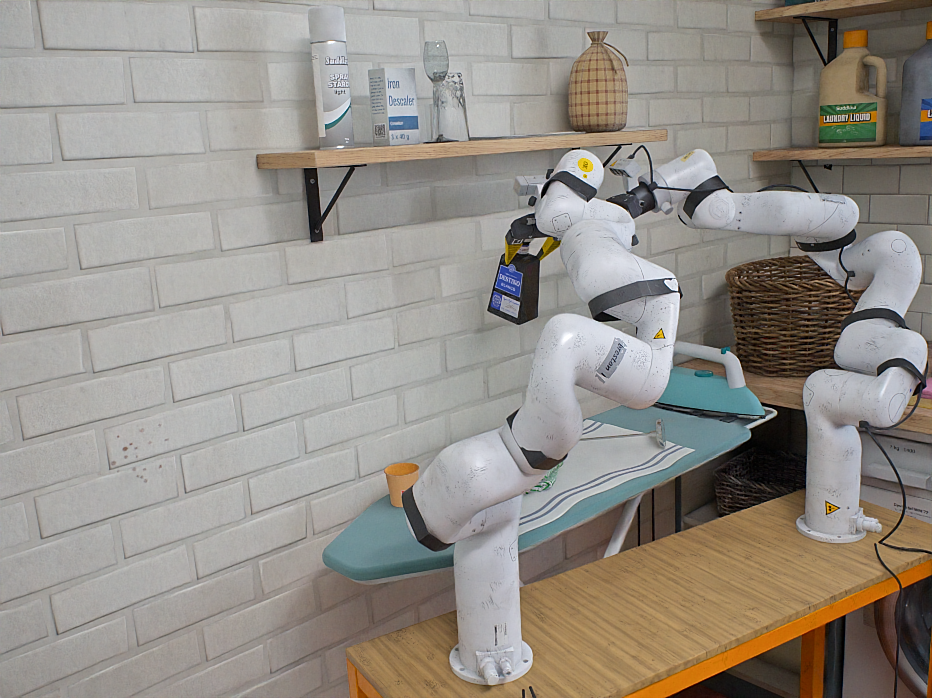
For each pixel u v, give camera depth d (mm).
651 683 1338
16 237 1248
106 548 1392
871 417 1613
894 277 1724
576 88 1845
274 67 1479
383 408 1725
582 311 2084
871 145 2309
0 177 1224
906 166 2392
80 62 1273
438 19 1694
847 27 2441
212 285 1453
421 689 1332
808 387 1707
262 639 1609
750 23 2391
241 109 1450
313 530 1652
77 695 1391
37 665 1344
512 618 1341
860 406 1623
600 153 2051
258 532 1571
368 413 1701
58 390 1312
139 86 1334
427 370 1787
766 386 2123
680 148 2253
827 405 1674
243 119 1453
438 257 1768
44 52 1243
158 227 1381
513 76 1840
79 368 1329
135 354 1382
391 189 1672
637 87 2109
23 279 1263
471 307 1844
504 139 1610
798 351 2161
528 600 1567
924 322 2436
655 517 2393
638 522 2257
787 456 2492
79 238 1304
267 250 1515
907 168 2391
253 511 1558
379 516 1579
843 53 2318
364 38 1587
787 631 1485
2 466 1274
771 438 2711
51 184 1269
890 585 1614
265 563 1590
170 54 1361
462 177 1784
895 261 1721
